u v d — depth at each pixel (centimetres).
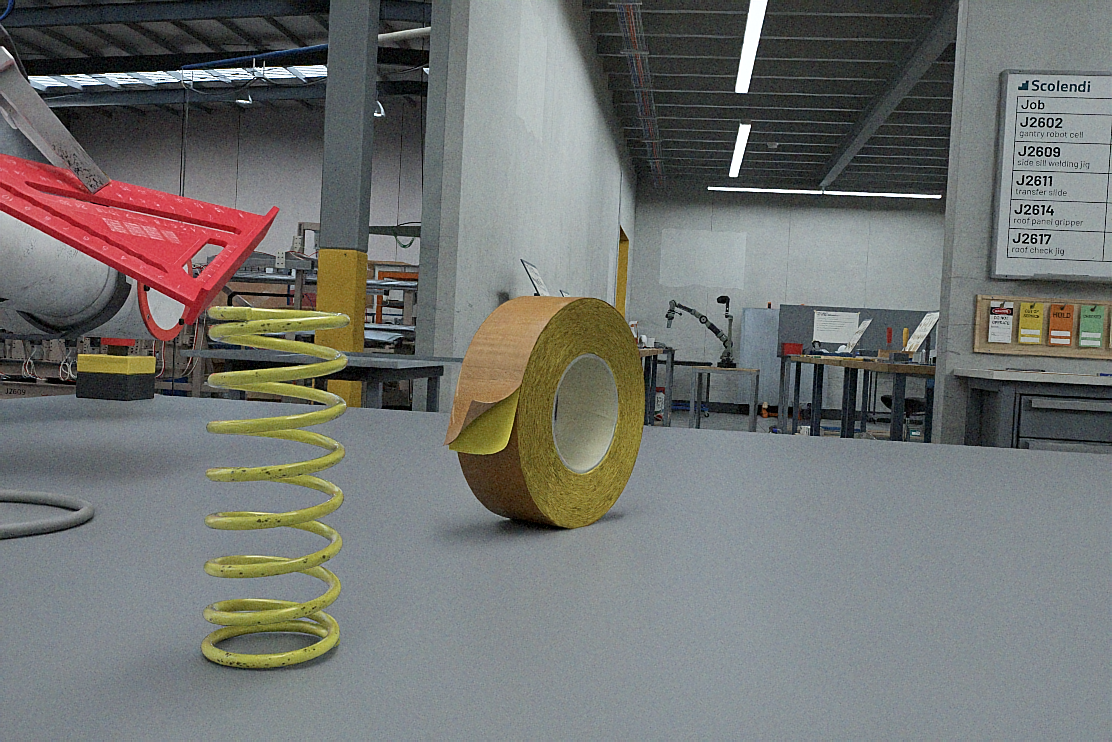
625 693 31.6
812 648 37.5
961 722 30.6
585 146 849.8
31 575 42.0
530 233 595.5
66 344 1025.8
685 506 69.5
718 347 1554.3
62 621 35.9
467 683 31.7
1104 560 57.9
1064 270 374.3
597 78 913.2
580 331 58.3
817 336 1060.8
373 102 415.7
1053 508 78.2
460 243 420.8
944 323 386.9
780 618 41.5
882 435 993.5
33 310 93.4
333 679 31.4
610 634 37.9
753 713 30.4
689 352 1559.3
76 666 31.4
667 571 49.0
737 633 38.9
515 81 521.8
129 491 63.6
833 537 60.6
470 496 68.8
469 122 424.7
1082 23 374.0
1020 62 376.7
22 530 48.8
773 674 34.2
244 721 27.7
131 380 133.8
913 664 36.2
